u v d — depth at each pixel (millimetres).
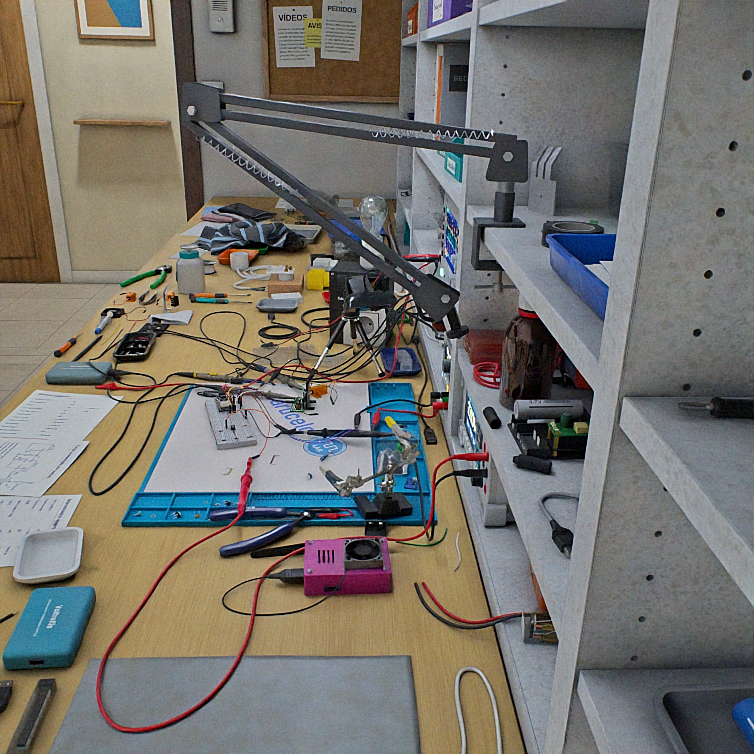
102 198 4403
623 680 487
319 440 1082
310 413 1195
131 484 1001
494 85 918
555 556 608
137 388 1278
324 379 1343
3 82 4116
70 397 1248
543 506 667
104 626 751
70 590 768
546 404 799
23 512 933
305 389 1257
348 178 3116
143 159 4328
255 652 722
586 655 492
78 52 4100
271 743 625
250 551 870
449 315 907
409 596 803
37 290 4419
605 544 458
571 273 600
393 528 919
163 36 4086
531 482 715
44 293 4367
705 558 465
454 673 703
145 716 648
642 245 388
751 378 419
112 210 4432
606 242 673
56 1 4002
